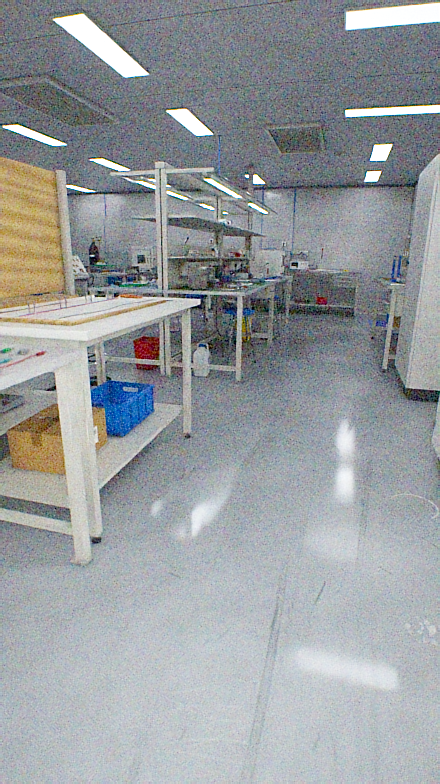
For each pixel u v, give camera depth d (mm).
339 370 4283
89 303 1996
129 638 1248
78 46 2790
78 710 1040
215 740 979
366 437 2689
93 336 1401
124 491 2038
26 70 3156
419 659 1187
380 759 941
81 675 1131
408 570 1537
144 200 9257
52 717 1022
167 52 2876
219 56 2929
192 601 1390
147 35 2648
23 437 1767
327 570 1536
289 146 5193
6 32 2596
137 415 2311
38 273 2331
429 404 3314
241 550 1638
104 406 2126
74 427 1396
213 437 2662
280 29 2557
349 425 2879
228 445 2552
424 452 2487
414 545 1673
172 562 1568
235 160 6182
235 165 6524
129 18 2450
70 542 1667
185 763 931
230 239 9009
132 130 4729
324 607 1371
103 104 3901
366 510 1907
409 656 1197
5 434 2659
